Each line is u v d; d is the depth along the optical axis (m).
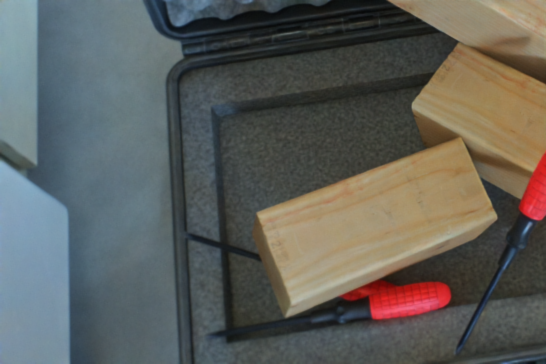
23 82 1.018
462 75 0.949
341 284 0.856
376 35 1.036
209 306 0.937
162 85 1.111
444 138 0.955
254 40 1.033
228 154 1.027
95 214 1.055
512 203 1.002
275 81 1.025
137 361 0.995
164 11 1.010
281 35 1.035
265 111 1.045
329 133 1.034
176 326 1.008
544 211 0.865
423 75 1.030
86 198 1.062
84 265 1.034
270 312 0.964
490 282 0.894
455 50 0.965
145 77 1.115
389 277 0.975
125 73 1.117
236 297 0.970
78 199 1.061
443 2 0.899
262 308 0.966
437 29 1.038
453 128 0.922
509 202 1.003
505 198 1.004
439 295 0.919
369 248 0.865
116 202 1.059
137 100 1.104
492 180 0.970
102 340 1.004
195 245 0.960
